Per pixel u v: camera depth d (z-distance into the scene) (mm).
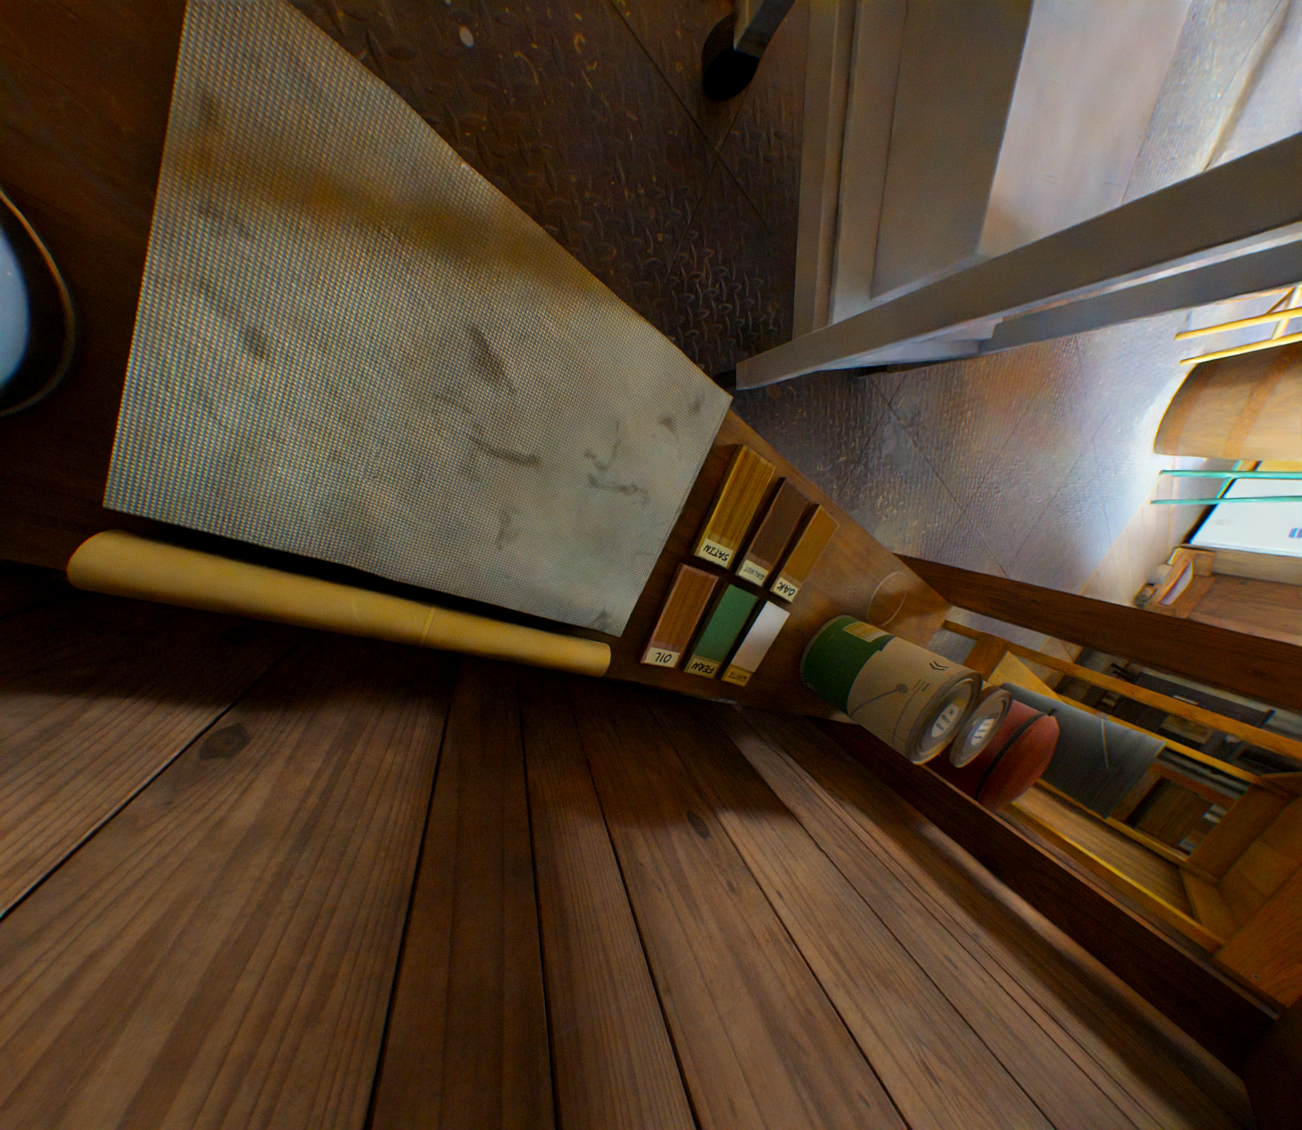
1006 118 261
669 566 416
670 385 307
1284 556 2274
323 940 200
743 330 554
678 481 344
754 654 527
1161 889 1102
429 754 347
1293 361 1245
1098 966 537
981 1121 267
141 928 176
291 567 264
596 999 231
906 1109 252
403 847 262
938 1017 332
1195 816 1554
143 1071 144
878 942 384
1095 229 201
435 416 244
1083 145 305
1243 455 1407
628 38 381
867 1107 243
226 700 304
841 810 627
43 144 168
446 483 261
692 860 373
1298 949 646
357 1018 181
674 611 428
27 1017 144
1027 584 685
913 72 300
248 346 196
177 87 160
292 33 167
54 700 248
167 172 166
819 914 383
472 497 271
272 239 186
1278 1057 359
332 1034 173
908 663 480
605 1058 208
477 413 254
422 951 214
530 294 242
